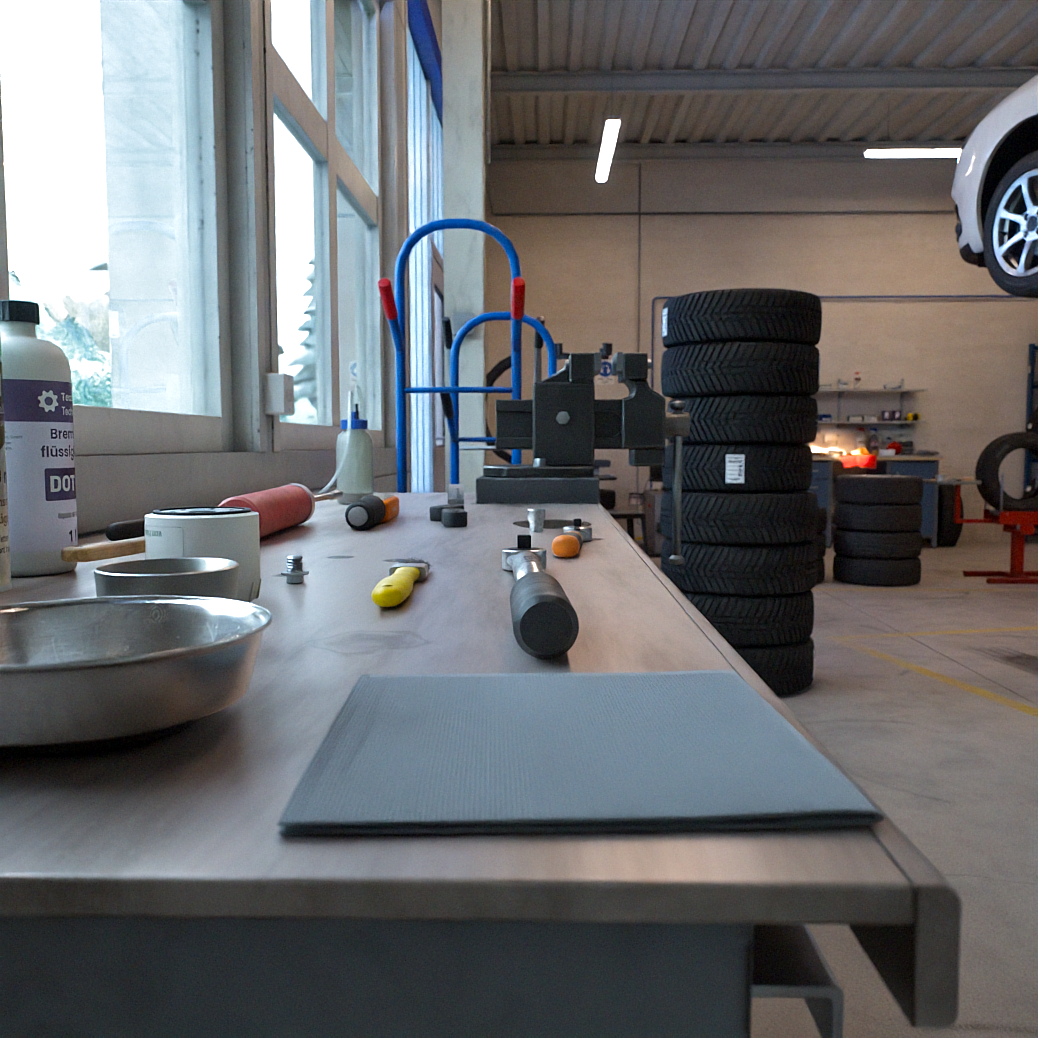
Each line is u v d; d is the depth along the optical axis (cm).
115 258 193.4
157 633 46.5
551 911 25.7
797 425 381.7
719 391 378.0
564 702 41.2
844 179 974.6
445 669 49.7
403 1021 28.2
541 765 33.1
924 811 267.0
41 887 26.0
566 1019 28.1
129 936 28.2
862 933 29.9
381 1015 28.2
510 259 254.7
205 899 25.9
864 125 907.7
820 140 952.4
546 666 50.4
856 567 689.9
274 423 205.9
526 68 780.5
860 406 991.4
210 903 25.9
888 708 370.8
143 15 189.6
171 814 30.3
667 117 898.2
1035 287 403.6
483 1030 28.2
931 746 324.3
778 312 372.1
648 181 979.1
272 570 88.8
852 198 975.8
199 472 162.4
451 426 298.3
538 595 50.7
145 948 28.3
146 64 190.3
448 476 397.5
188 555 64.0
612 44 722.9
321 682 47.1
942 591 663.6
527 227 985.3
